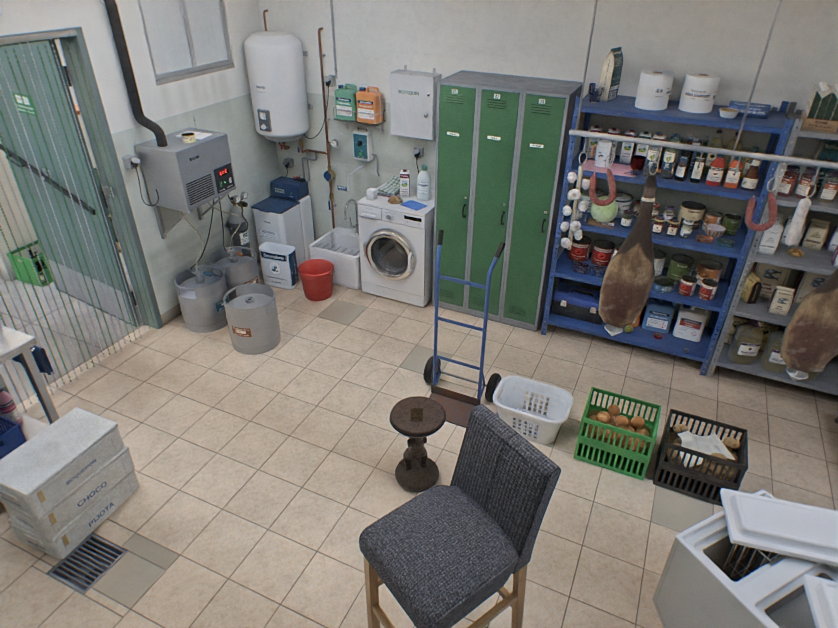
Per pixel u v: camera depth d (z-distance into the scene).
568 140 3.922
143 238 4.192
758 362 4.052
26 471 2.695
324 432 3.601
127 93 3.809
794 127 3.204
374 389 3.954
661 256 4.160
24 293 4.940
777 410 3.843
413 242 4.549
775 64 3.475
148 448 3.467
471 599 1.981
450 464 3.396
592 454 3.369
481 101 3.859
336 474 3.319
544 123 3.756
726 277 4.187
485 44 4.112
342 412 3.756
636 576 2.816
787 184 3.408
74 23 3.396
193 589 2.724
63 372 4.058
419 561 2.046
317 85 4.832
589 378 4.092
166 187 3.991
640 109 3.570
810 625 2.119
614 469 3.353
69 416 3.006
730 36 3.501
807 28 3.335
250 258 4.836
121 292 4.106
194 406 3.783
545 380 4.065
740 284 3.728
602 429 3.365
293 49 4.453
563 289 4.506
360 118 4.642
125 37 3.707
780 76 3.493
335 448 3.489
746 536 2.215
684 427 3.284
